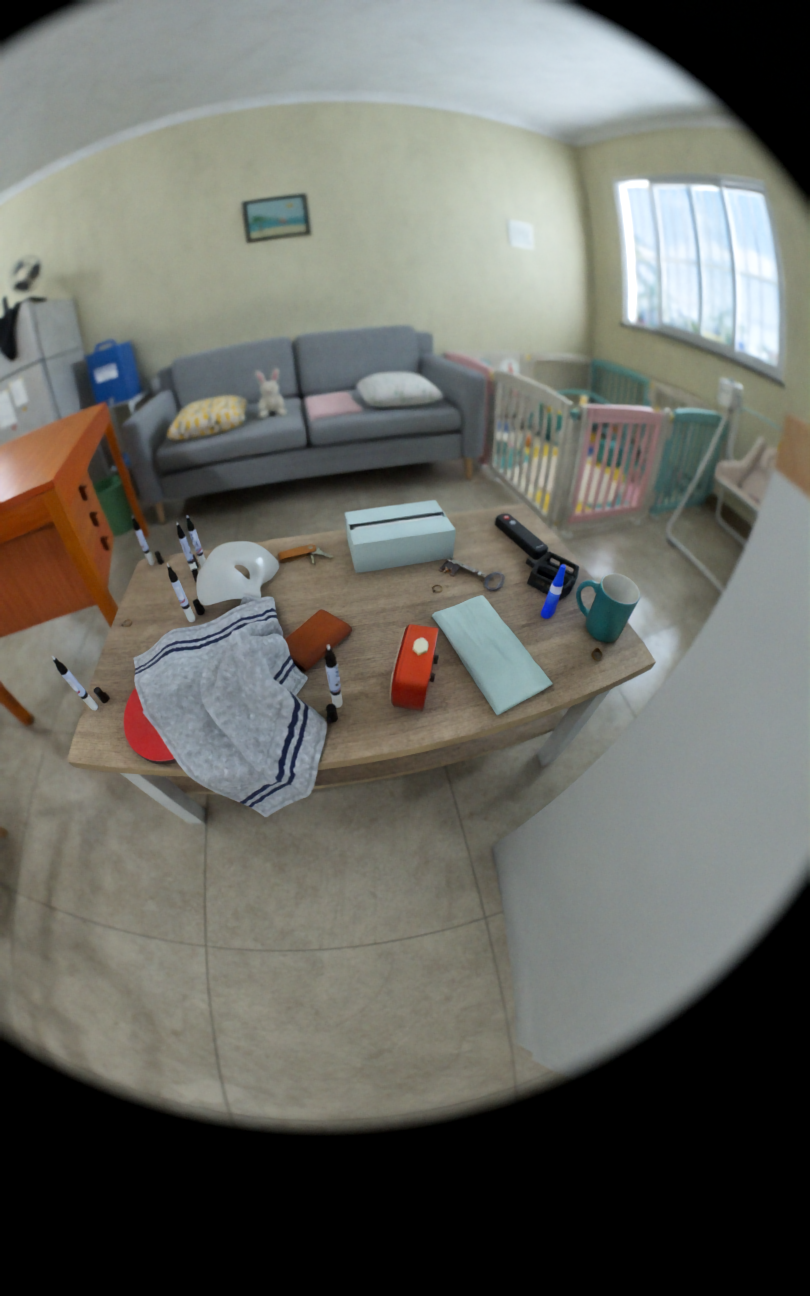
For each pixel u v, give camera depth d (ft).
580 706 1.976
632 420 3.896
